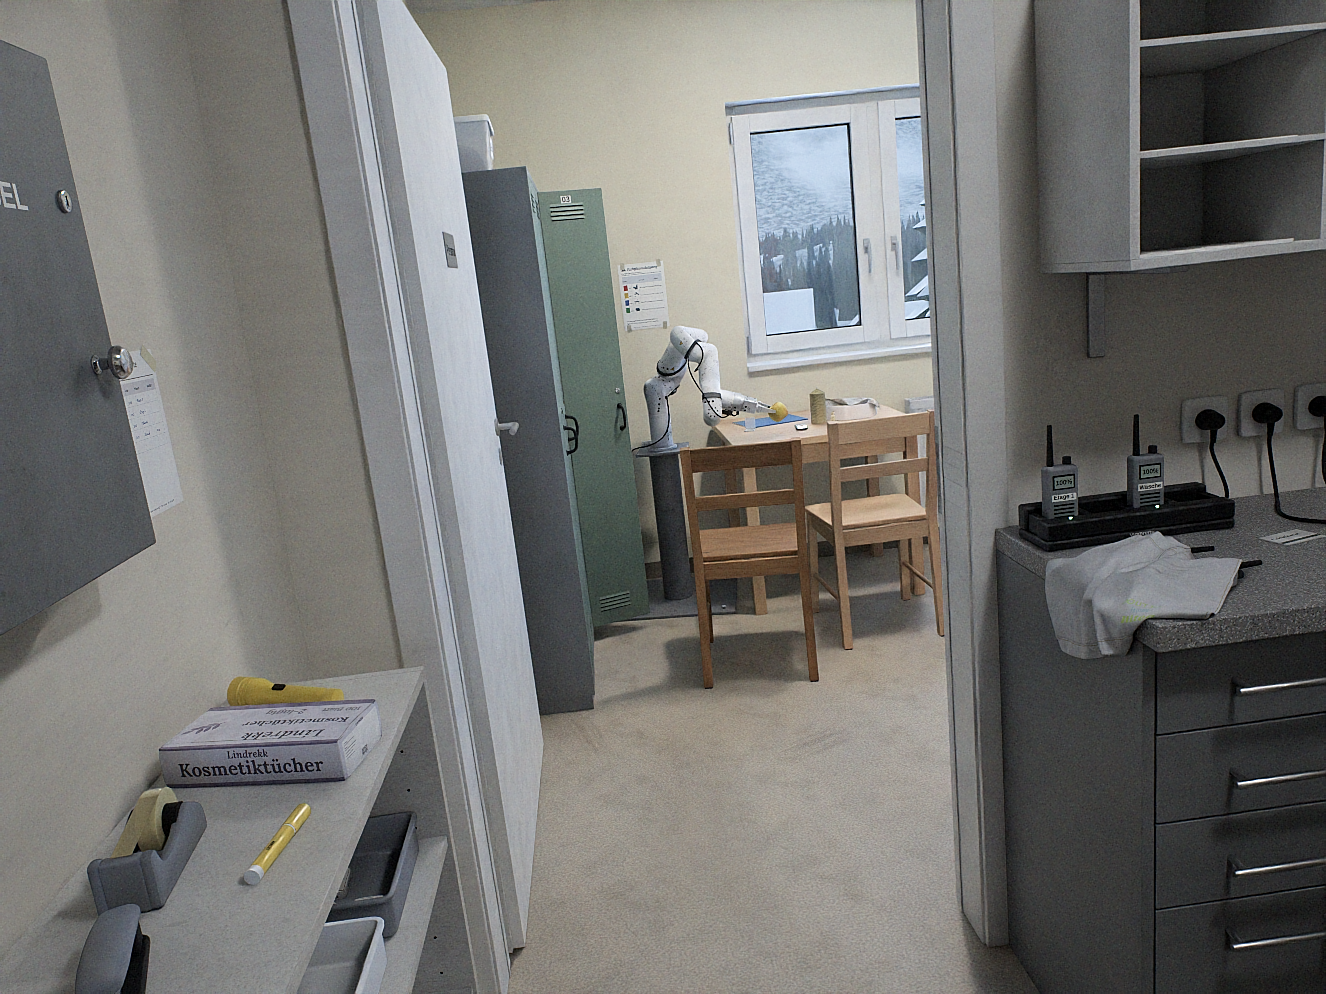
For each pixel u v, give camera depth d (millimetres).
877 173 4603
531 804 2630
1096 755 1542
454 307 2297
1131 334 1798
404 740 1467
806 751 2937
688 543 4779
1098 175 1519
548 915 2300
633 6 4249
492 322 3092
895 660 3521
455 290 2350
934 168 1794
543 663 3345
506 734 2305
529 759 2710
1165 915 1462
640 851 2517
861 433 3503
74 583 902
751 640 3858
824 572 4598
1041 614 1683
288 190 1636
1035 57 1674
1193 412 1823
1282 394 1829
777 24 4309
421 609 1792
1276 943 1435
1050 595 1601
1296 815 1443
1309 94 1466
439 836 1503
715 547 3530
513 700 2513
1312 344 1828
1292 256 1790
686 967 2077
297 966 820
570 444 3820
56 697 1008
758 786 2769
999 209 1719
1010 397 1806
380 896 1336
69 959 859
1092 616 1468
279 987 794
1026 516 1738
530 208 3028
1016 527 1836
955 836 2147
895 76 4392
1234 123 1638
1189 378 1824
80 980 739
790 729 3087
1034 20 1669
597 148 4361
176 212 1458
